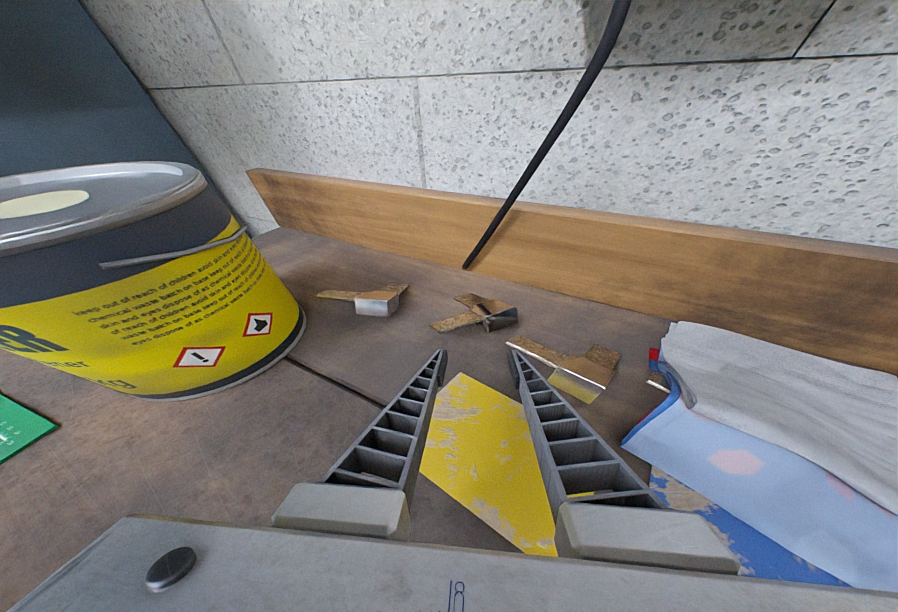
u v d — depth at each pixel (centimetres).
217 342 18.9
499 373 22.2
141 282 14.2
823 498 13.8
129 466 18.0
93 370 17.0
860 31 13.2
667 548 5.4
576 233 23.4
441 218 28.9
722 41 15.2
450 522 15.1
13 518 16.1
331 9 22.4
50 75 33.2
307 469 17.4
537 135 22.4
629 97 18.4
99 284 13.2
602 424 18.7
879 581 12.2
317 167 36.5
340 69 25.6
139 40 33.9
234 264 18.3
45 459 18.6
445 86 22.8
